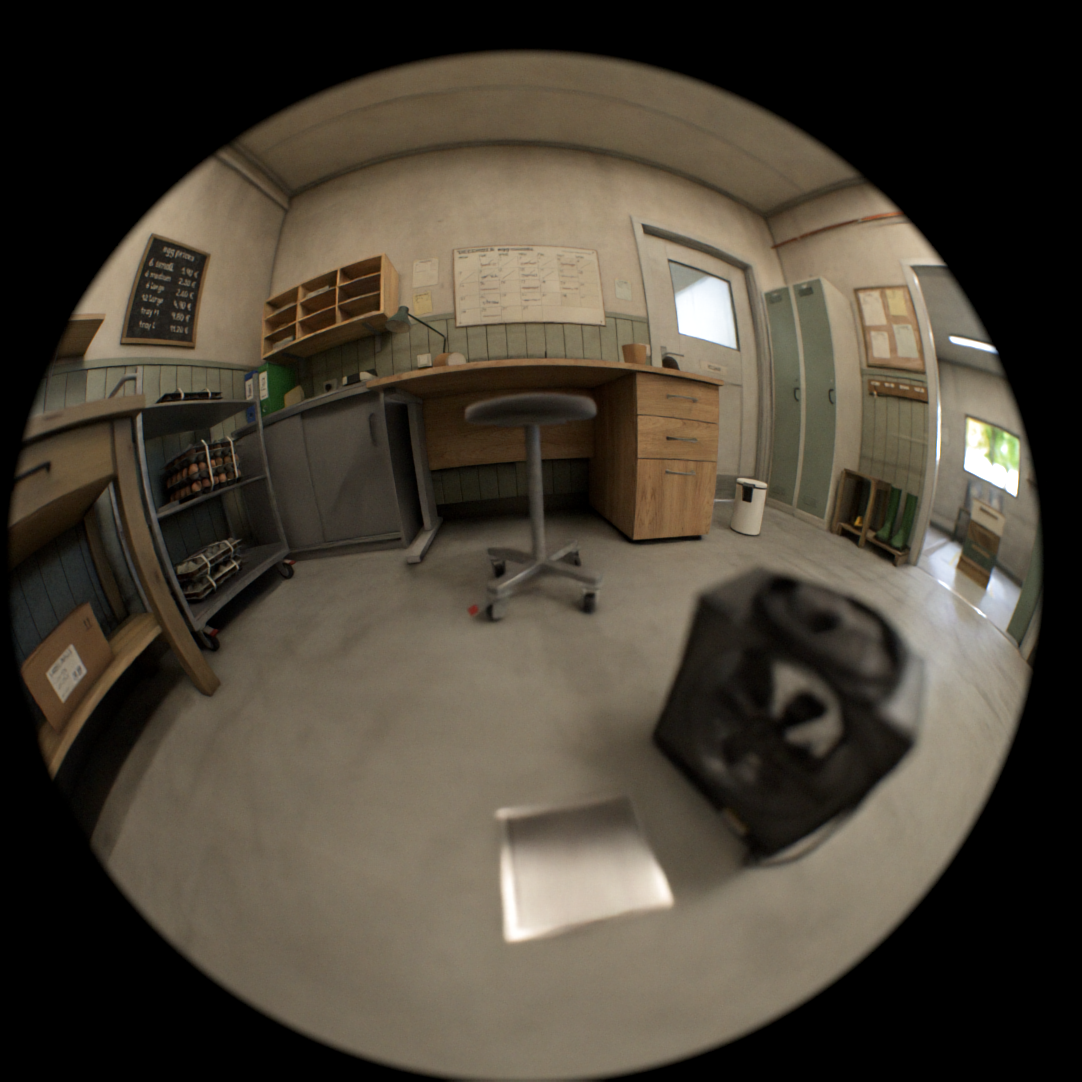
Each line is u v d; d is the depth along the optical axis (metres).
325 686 0.557
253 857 0.166
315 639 0.717
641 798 0.330
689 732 0.334
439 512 1.705
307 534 1.255
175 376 0.471
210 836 0.151
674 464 1.050
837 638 0.181
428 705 0.528
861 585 0.705
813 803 0.151
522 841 0.289
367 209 0.720
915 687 0.086
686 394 0.927
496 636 0.724
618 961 0.109
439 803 0.344
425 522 1.418
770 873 0.149
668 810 0.302
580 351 1.376
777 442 1.574
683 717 0.356
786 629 0.179
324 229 0.723
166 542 0.614
